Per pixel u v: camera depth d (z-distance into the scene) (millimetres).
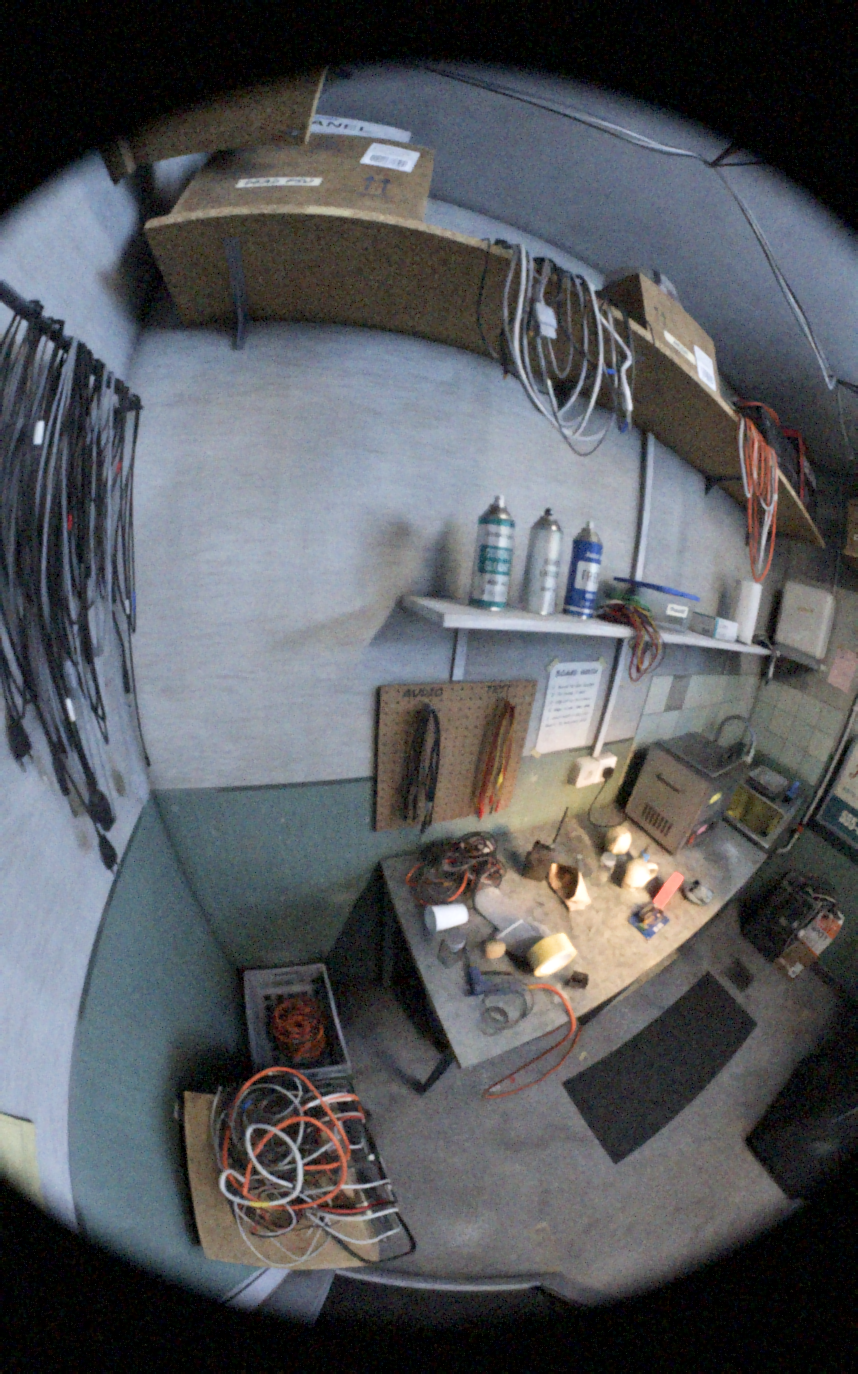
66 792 264
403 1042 984
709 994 984
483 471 644
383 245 224
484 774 874
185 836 726
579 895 793
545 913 789
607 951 661
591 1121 584
